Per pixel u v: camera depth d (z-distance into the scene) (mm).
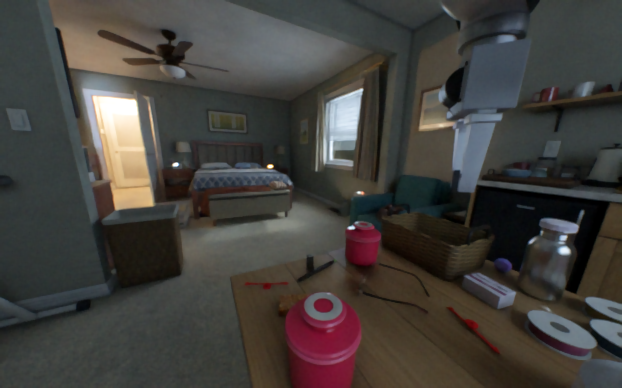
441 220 676
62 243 1305
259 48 2751
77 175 1272
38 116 1150
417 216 752
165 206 1818
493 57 259
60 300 1348
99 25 2323
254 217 3278
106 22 2265
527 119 1539
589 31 1265
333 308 257
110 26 2337
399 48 2241
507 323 380
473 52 265
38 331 1165
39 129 1161
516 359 312
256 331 350
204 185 3108
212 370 982
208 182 3130
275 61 3133
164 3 1947
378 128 2850
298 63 3183
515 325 376
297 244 2352
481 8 255
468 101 277
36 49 1098
